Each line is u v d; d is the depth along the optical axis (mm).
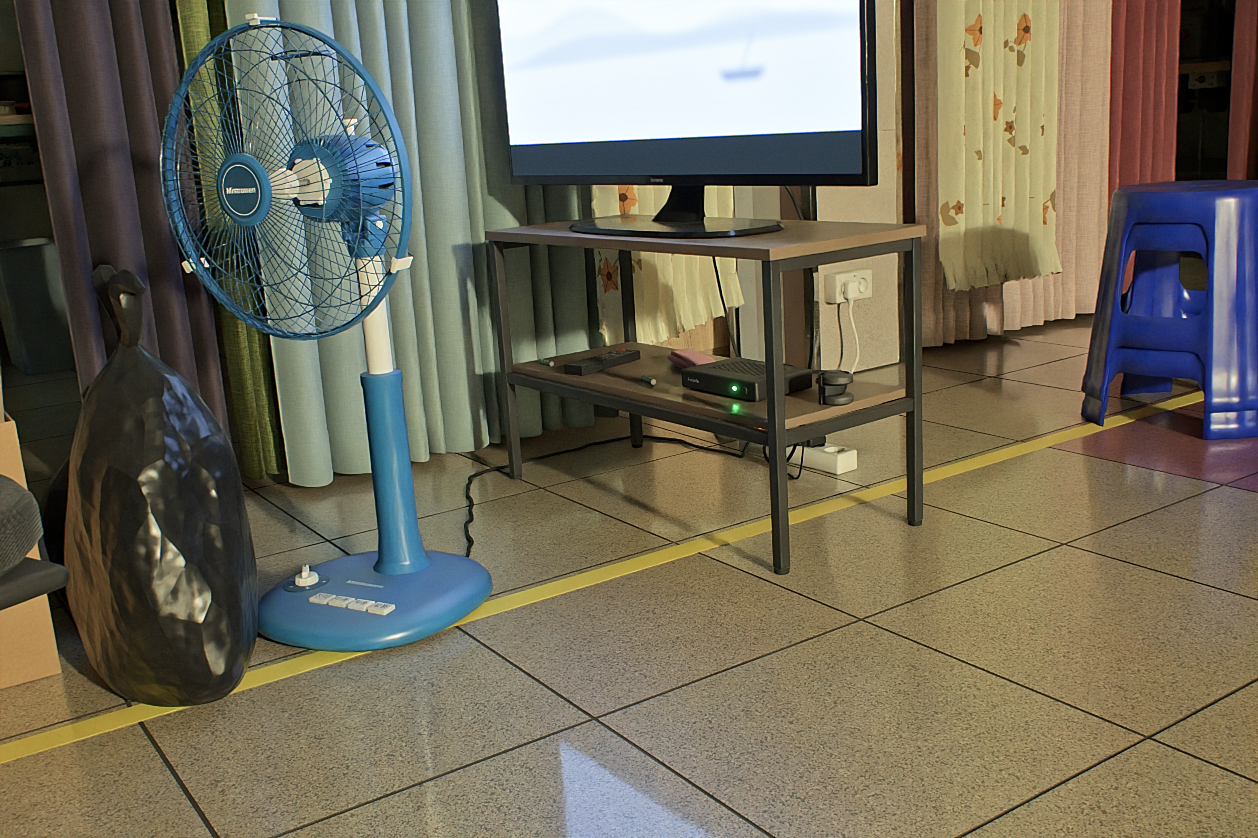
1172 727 1372
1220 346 2430
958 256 3211
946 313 3467
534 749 1416
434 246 2569
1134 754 1322
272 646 1754
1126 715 1404
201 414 1564
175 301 2390
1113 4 3664
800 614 1744
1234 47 4569
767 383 1834
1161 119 3822
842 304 3206
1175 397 2805
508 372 2449
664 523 2170
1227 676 1480
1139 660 1536
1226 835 1170
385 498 1857
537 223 2692
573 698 1535
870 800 1268
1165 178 3920
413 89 2518
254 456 2536
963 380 3111
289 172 1632
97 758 1463
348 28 2387
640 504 2286
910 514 2074
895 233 1921
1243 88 4578
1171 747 1333
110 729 1532
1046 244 3408
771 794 1291
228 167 1578
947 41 3099
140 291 1485
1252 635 1585
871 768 1328
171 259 2374
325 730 1495
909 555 1941
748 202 3266
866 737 1394
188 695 1543
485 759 1403
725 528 2124
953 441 2566
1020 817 1221
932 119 3293
